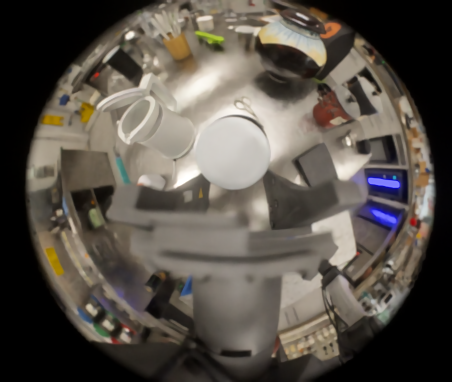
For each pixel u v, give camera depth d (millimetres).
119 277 694
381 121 436
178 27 112
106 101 75
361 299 435
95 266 500
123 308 564
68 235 438
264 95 300
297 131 313
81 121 852
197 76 294
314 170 307
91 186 827
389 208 641
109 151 1235
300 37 78
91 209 867
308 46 91
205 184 128
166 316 762
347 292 141
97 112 1043
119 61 148
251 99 305
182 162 346
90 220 823
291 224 75
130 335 341
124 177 378
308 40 77
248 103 308
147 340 494
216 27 219
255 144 92
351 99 142
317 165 304
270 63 181
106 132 1186
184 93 308
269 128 318
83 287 371
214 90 304
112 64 136
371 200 1028
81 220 799
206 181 131
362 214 1030
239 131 88
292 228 78
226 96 307
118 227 1031
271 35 102
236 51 263
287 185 81
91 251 555
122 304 545
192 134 311
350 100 150
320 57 107
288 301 406
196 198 102
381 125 463
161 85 189
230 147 96
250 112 309
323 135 307
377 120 485
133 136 152
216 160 104
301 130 312
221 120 85
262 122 316
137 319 585
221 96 307
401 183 435
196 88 304
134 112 177
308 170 308
